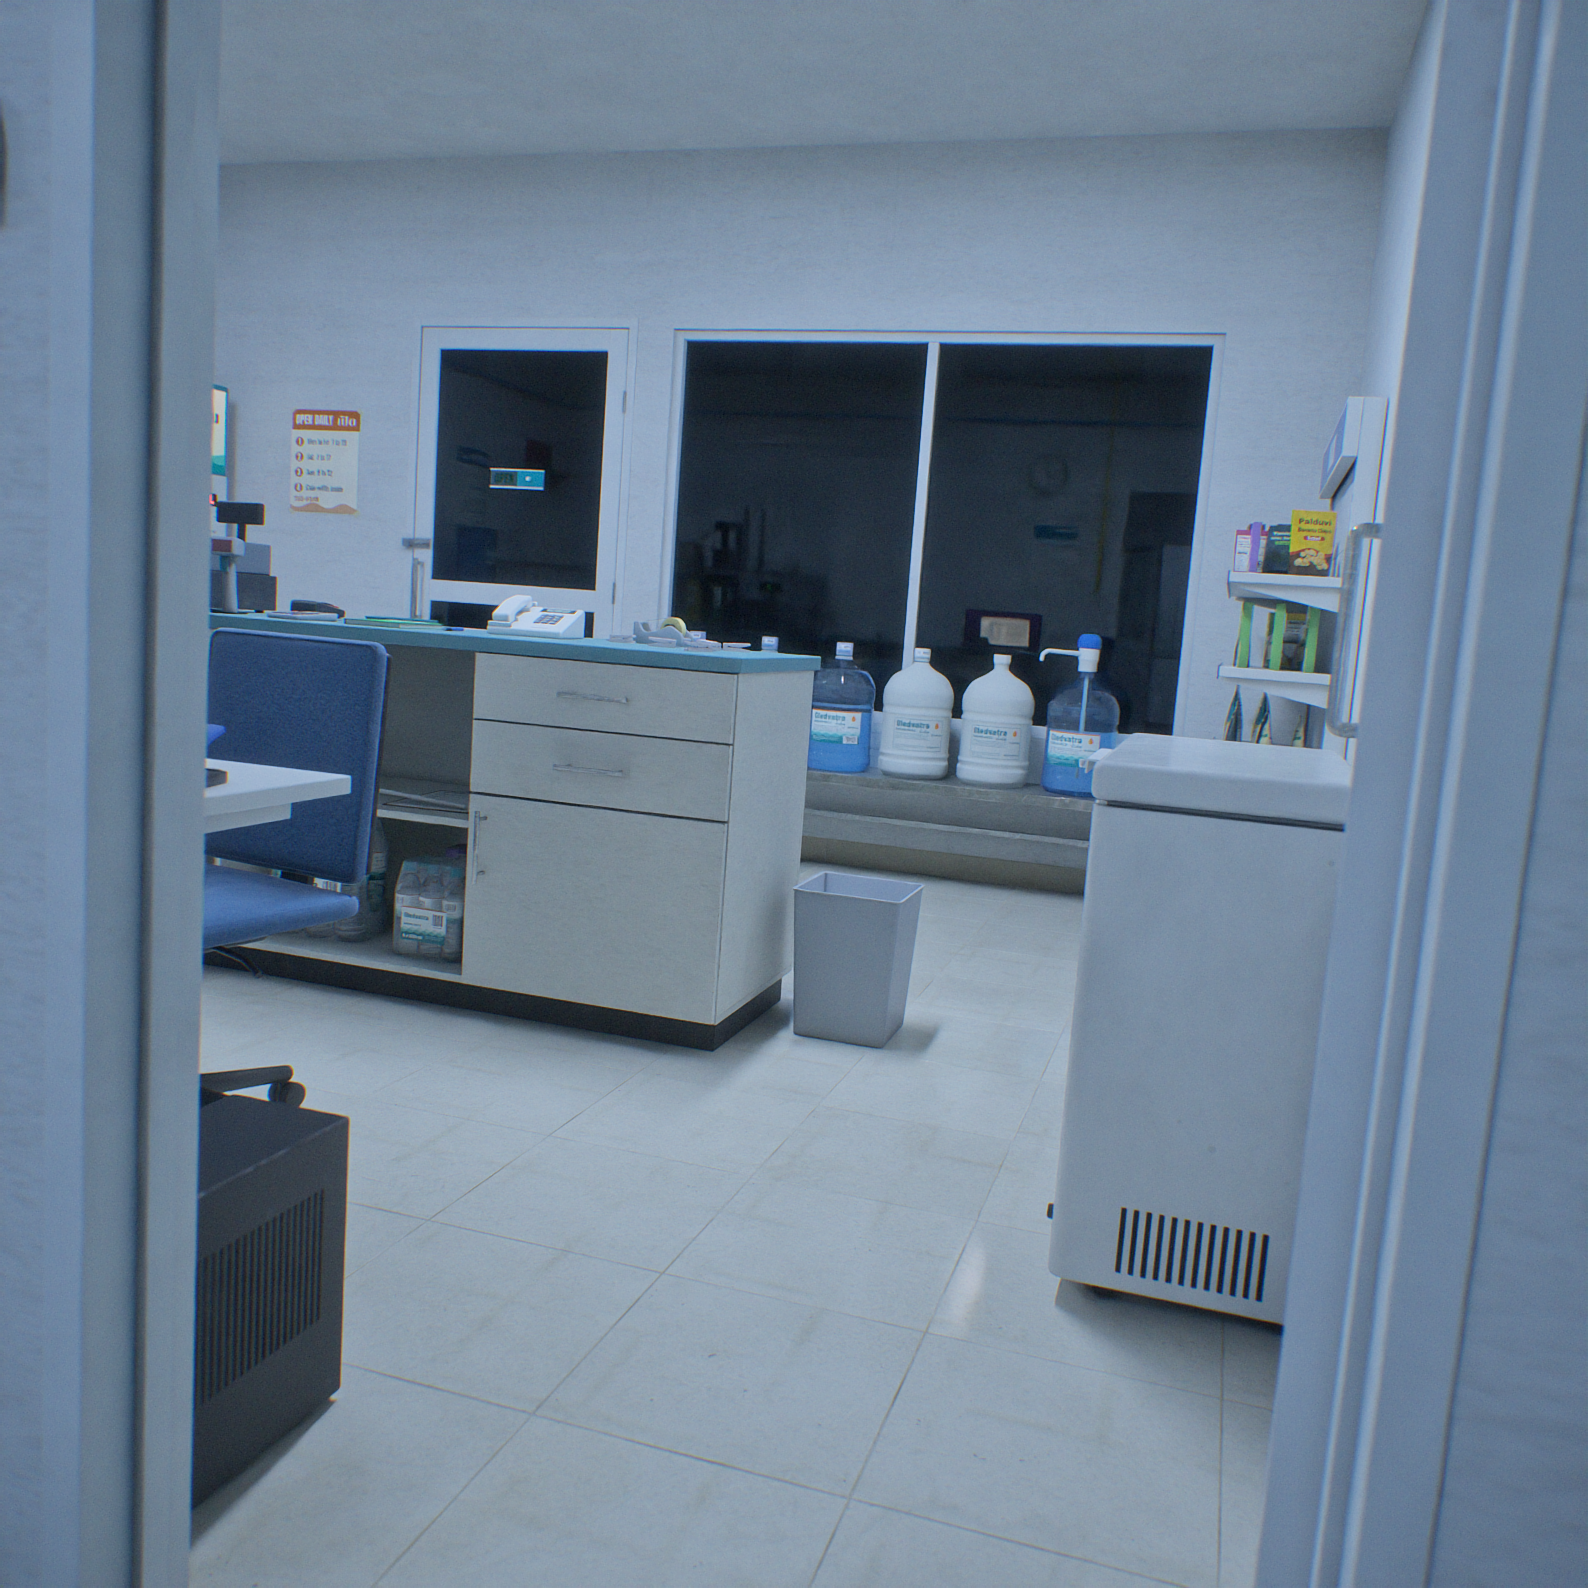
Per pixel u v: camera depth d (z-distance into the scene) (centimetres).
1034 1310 204.1
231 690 255.1
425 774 386.0
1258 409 506.1
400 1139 250.6
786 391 565.1
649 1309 196.2
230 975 346.4
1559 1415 78.4
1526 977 76.8
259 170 623.6
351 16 455.5
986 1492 160.0
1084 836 539.6
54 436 103.3
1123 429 526.5
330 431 624.8
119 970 110.6
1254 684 390.7
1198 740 256.4
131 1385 116.8
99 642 105.2
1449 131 86.7
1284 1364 97.0
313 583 635.3
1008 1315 202.0
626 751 305.7
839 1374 182.8
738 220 558.6
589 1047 310.5
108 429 103.8
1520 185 77.0
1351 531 172.2
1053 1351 192.7
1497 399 76.8
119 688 107.5
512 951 319.1
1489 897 76.5
